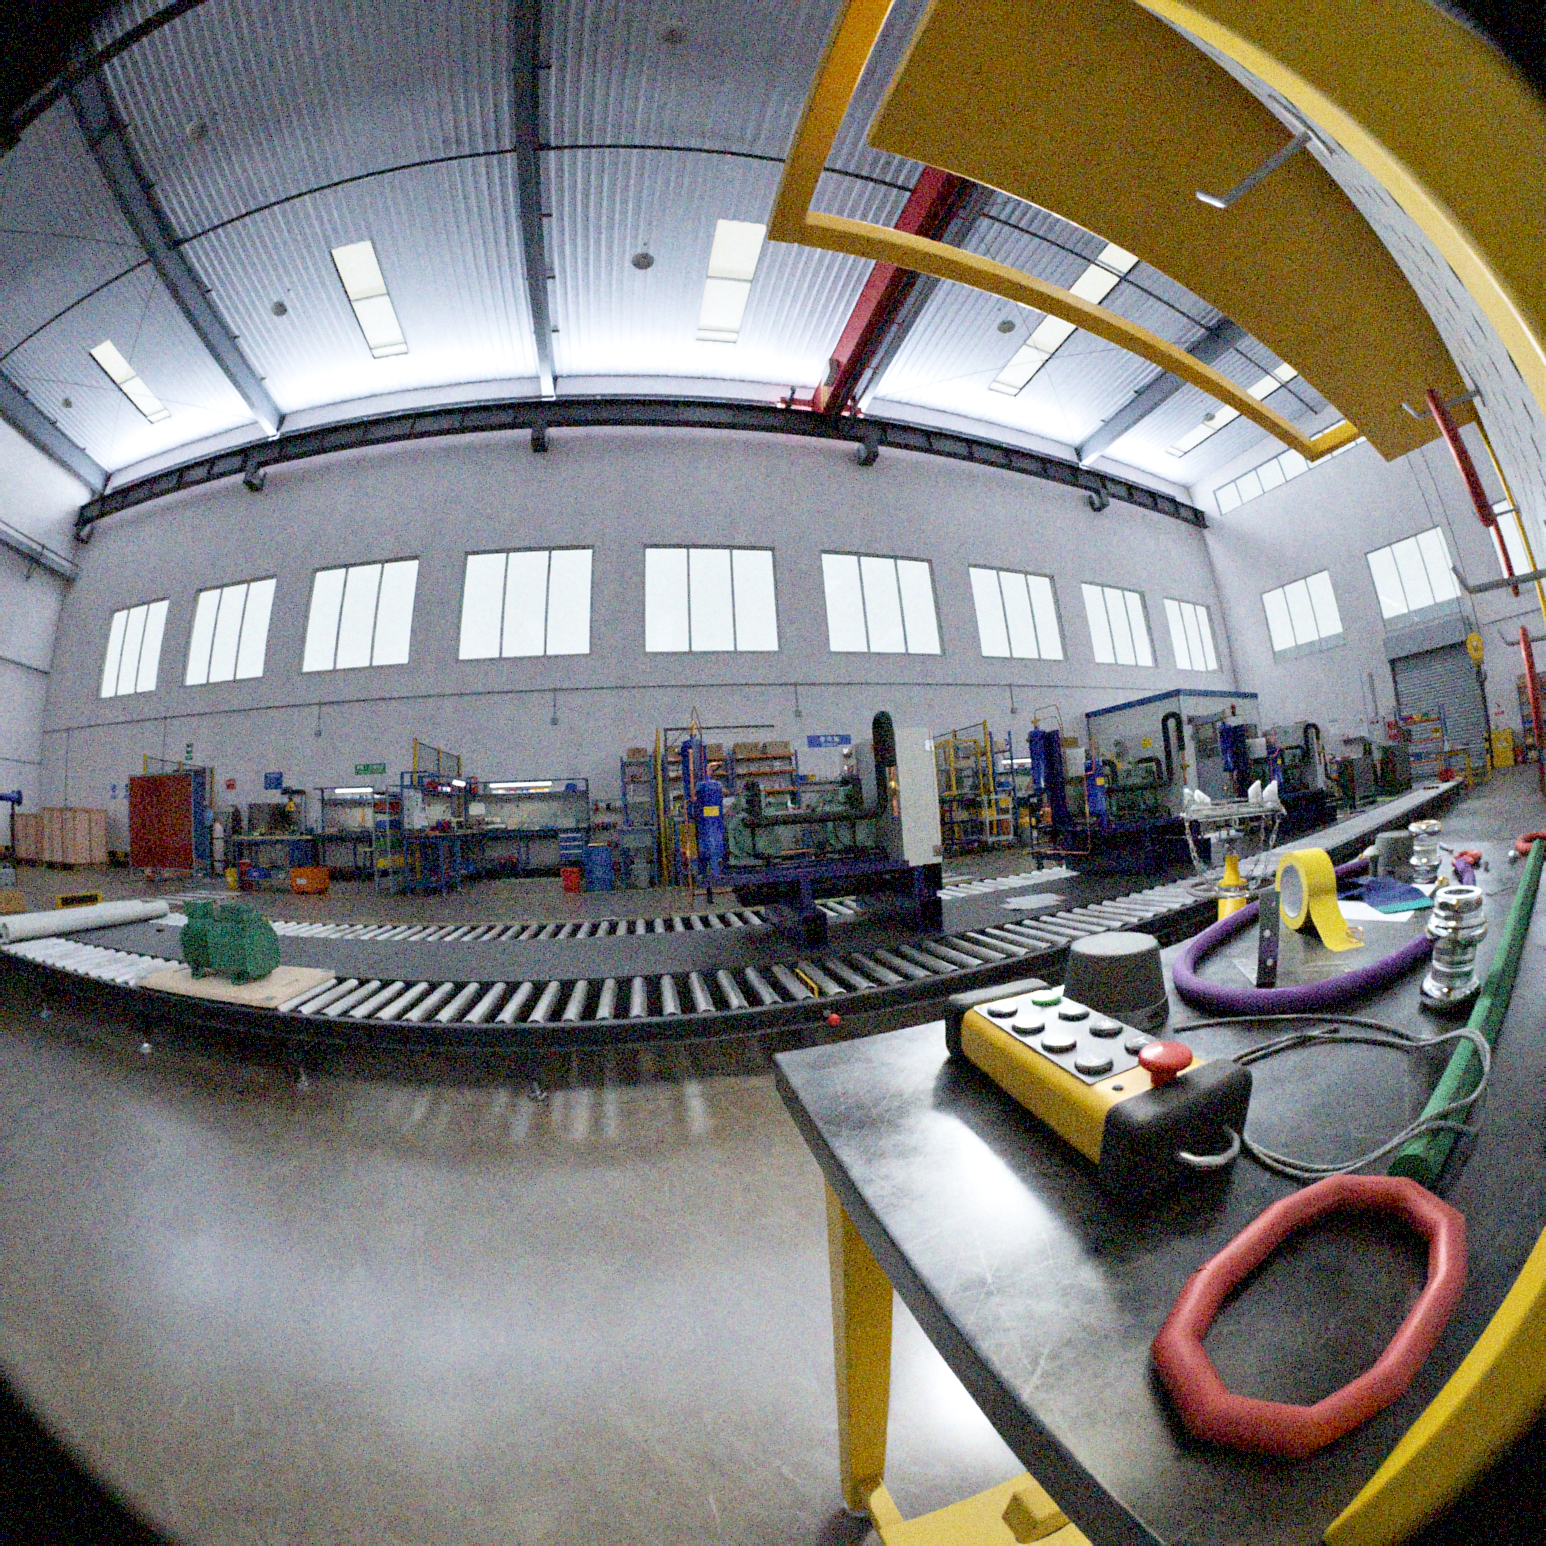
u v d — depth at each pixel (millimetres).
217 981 1334
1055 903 2791
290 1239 578
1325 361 357
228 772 7898
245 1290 382
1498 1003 115
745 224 7280
